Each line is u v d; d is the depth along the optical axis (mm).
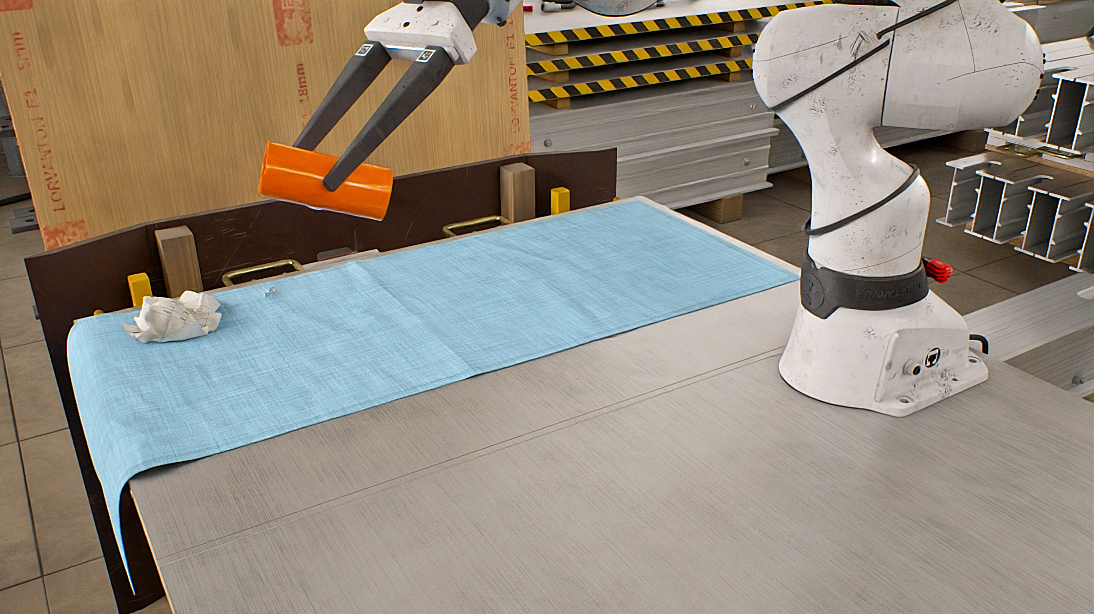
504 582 747
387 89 1683
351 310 1194
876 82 853
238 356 1087
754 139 3145
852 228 916
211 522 819
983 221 2829
